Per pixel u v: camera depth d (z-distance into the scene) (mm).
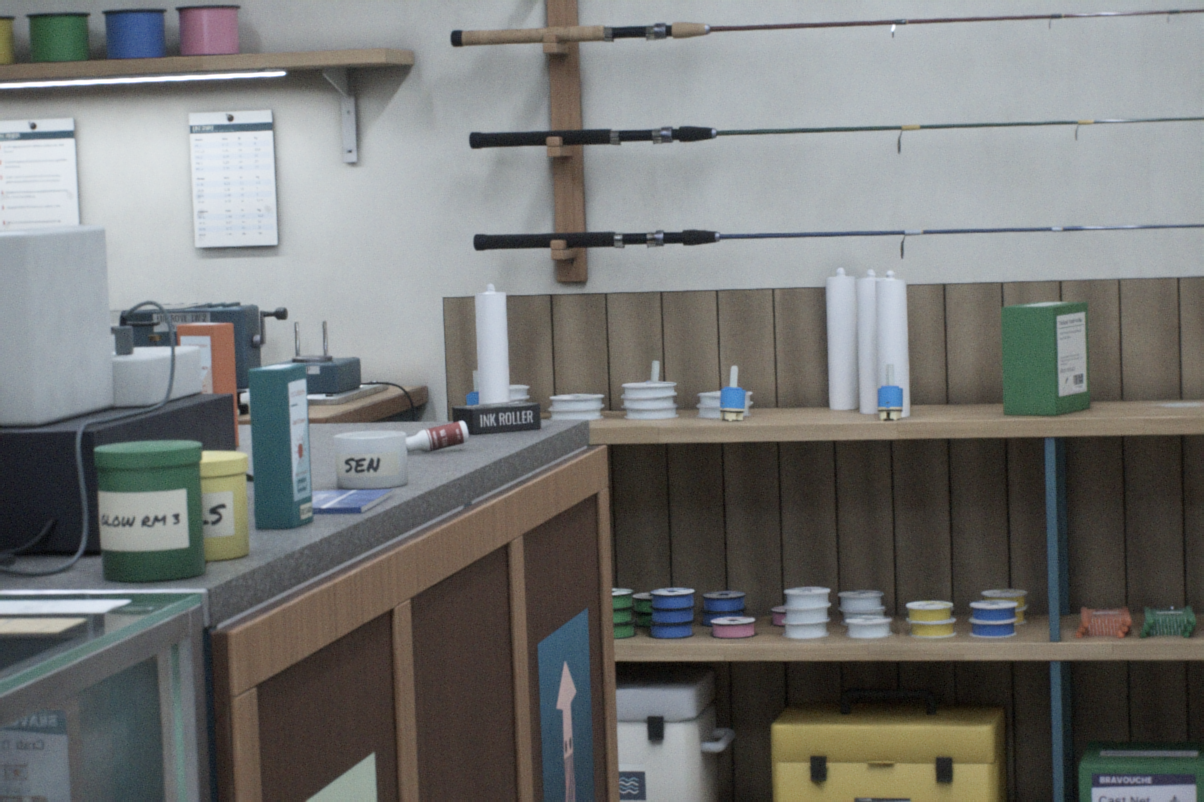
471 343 5251
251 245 5316
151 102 5329
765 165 5122
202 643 2310
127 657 2155
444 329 5262
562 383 5225
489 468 3194
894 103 5070
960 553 5113
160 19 5203
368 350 5290
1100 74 4998
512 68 5195
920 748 4896
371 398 5025
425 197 5245
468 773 3028
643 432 4895
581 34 5075
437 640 2923
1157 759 4857
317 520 2743
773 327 5145
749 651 4892
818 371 5134
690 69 5133
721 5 5113
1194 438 5019
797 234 5041
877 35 5066
